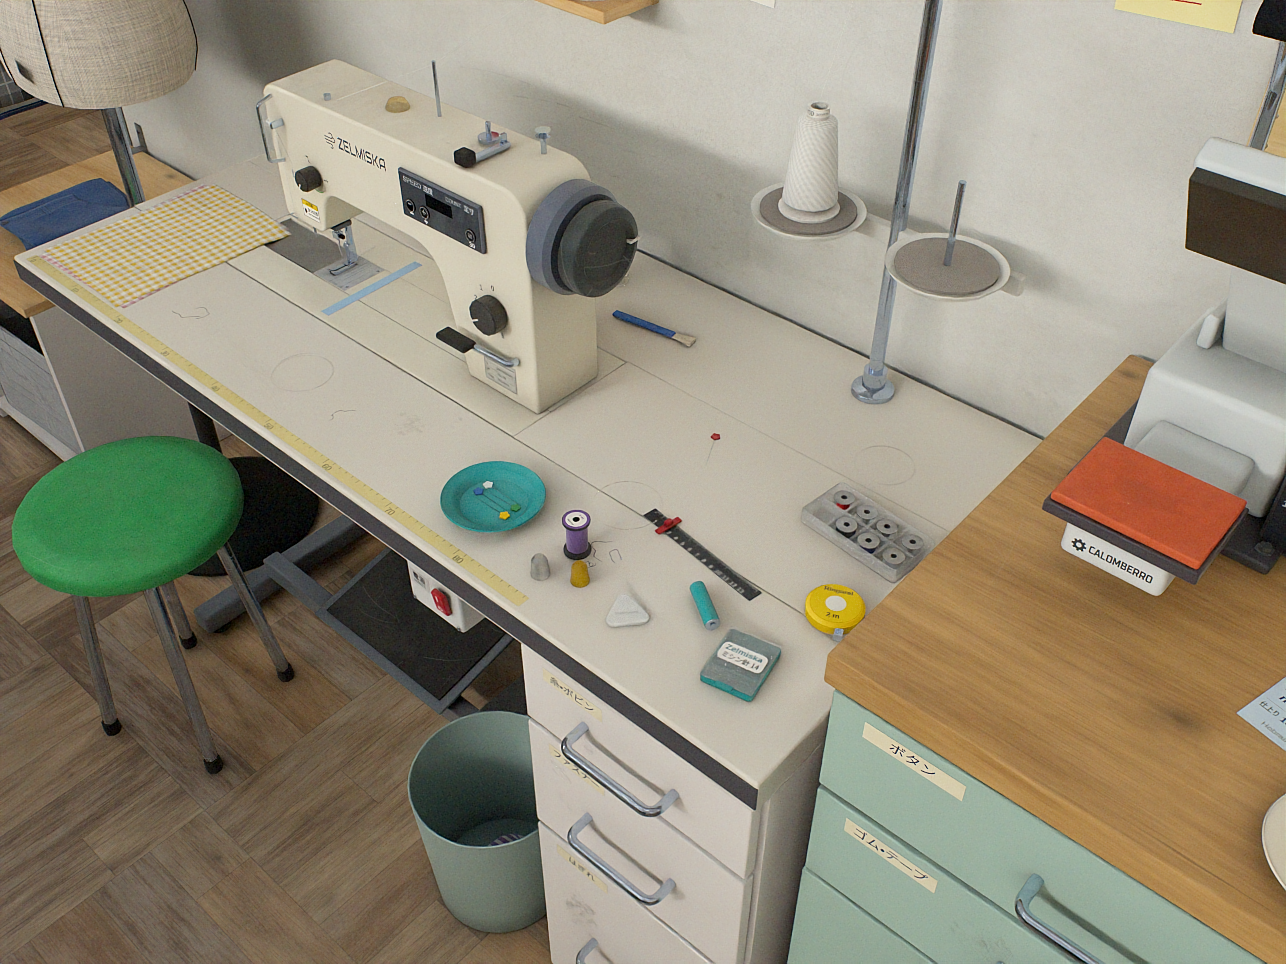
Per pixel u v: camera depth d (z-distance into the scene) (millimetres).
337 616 1934
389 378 1374
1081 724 844
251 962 1632
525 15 1523
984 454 1278
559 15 1483
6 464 2393
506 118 1647
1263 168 785
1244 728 842
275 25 1912
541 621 1101
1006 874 885
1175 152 1062
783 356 1408
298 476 1289
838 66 1251
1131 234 1127
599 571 1148
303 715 1938
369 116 1289
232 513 1662
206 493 1675
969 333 1308
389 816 1801
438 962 1633
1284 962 737
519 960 1635
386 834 1778
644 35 1407
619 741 1106
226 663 2018
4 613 2099
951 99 1183
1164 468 917
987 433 1304
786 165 1362
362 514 1226
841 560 1160
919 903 981
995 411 1336
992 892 907
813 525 1196
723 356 1407
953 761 855
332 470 1255
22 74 1614
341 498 1241
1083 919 851
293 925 1671
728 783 999
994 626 912
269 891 1709
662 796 1103
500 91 1627
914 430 1307
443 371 1384
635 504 1218
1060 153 1135
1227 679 875
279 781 1846
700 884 1141
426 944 1651
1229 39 987
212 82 2135
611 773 1150
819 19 1238
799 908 1119
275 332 1441
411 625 1902
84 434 2205
